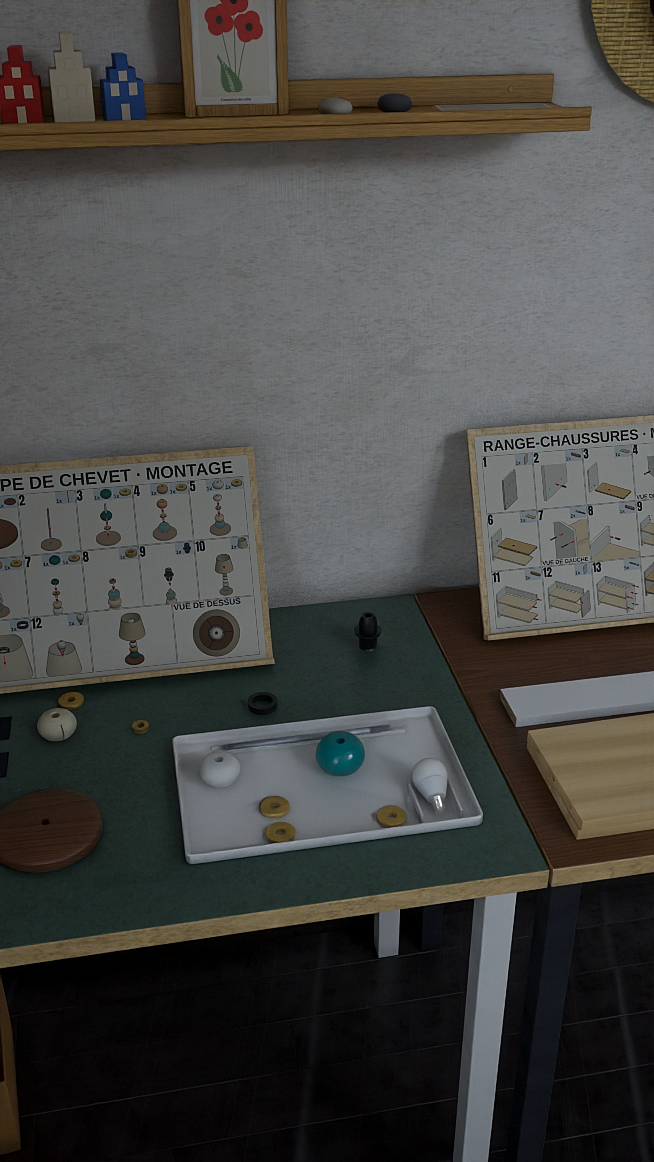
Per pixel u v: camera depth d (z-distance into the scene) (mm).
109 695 1623
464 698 1632
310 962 2170
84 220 1507
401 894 1297
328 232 1576
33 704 1605
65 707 1591
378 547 1840
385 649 1724
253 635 1679
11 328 1558
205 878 1312
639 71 1531
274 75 1416
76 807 1385
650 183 1628
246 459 1670
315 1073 1961
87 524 1635
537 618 1751
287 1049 2003
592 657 1705
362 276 1615
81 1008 2079
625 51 1514
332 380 1684
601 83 1547
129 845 1359
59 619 1632
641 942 2212
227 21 1378
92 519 1636
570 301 1694
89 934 1239
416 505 1815
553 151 1580
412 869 1324
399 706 1599
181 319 1596
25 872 1321
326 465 1750
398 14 1456
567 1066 1972
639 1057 1987
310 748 1512
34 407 1618
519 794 1437
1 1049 1997
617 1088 1935
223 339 1622
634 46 1512
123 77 1365
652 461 1776
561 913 1424
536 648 1726
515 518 1741
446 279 1641
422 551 1859
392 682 1649
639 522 1775
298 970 2154
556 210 1622
